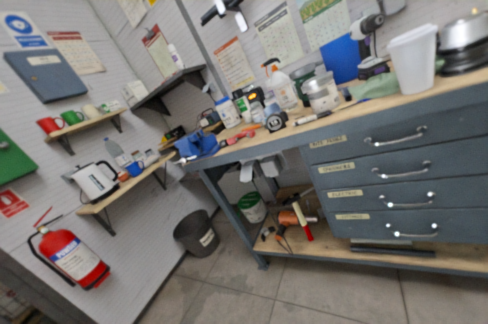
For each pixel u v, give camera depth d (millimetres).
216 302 1249
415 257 786
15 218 1037
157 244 1610
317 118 655
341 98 741
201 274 1515
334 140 639
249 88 1370
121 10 1461
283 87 982
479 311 725
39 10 1285
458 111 475
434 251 755
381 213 709
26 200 1079
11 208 1031
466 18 421
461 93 433
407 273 926
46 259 1098
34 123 1162
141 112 1718
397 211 679
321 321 916
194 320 1211
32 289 1042
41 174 1144
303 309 992
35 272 1058
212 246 1658
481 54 439
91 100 1421
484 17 409
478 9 783
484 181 528
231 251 1585
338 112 625
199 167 953
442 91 446
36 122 1104
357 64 880
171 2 1276
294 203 983
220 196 1087
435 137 521
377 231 758
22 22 1203
